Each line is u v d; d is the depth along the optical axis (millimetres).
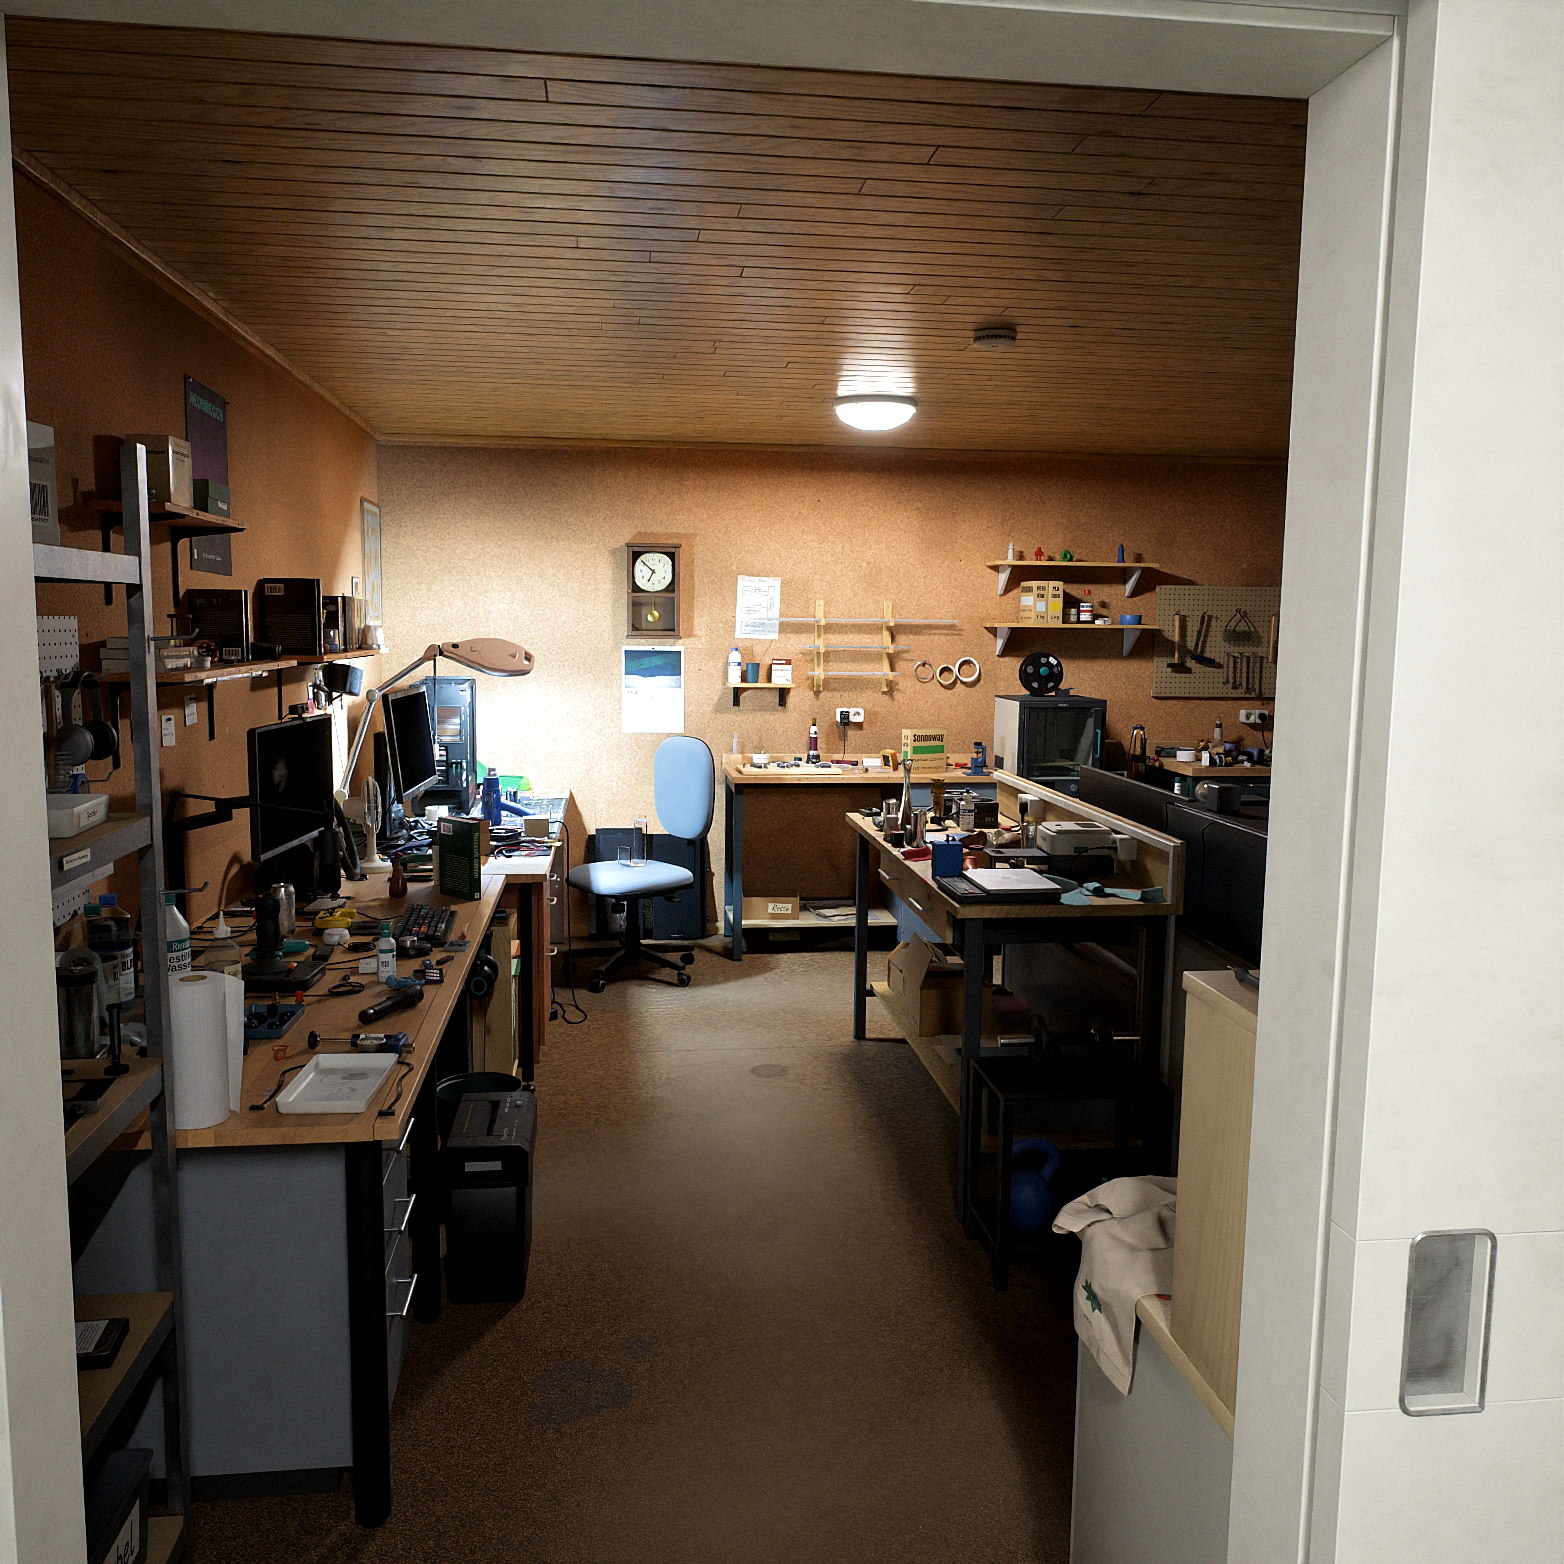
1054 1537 2274
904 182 2554
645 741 6470
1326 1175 1065
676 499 6351
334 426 5234
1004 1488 2401
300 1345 2326
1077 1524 1841
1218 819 3373
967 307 3558
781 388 4829
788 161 2444
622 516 6329
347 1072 2381
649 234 2918
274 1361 2323
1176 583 6708
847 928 6624
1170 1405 1530
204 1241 2283
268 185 2616
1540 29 921
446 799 5809
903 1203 3574
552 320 3781
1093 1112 3539
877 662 6566
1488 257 936
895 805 4418
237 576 3886
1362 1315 1024
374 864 4247
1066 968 4392
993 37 974
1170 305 3513
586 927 6523
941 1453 2500
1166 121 2228
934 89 2106
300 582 4122
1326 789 1057
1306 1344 1090
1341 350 1033
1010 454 6496
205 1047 2107
